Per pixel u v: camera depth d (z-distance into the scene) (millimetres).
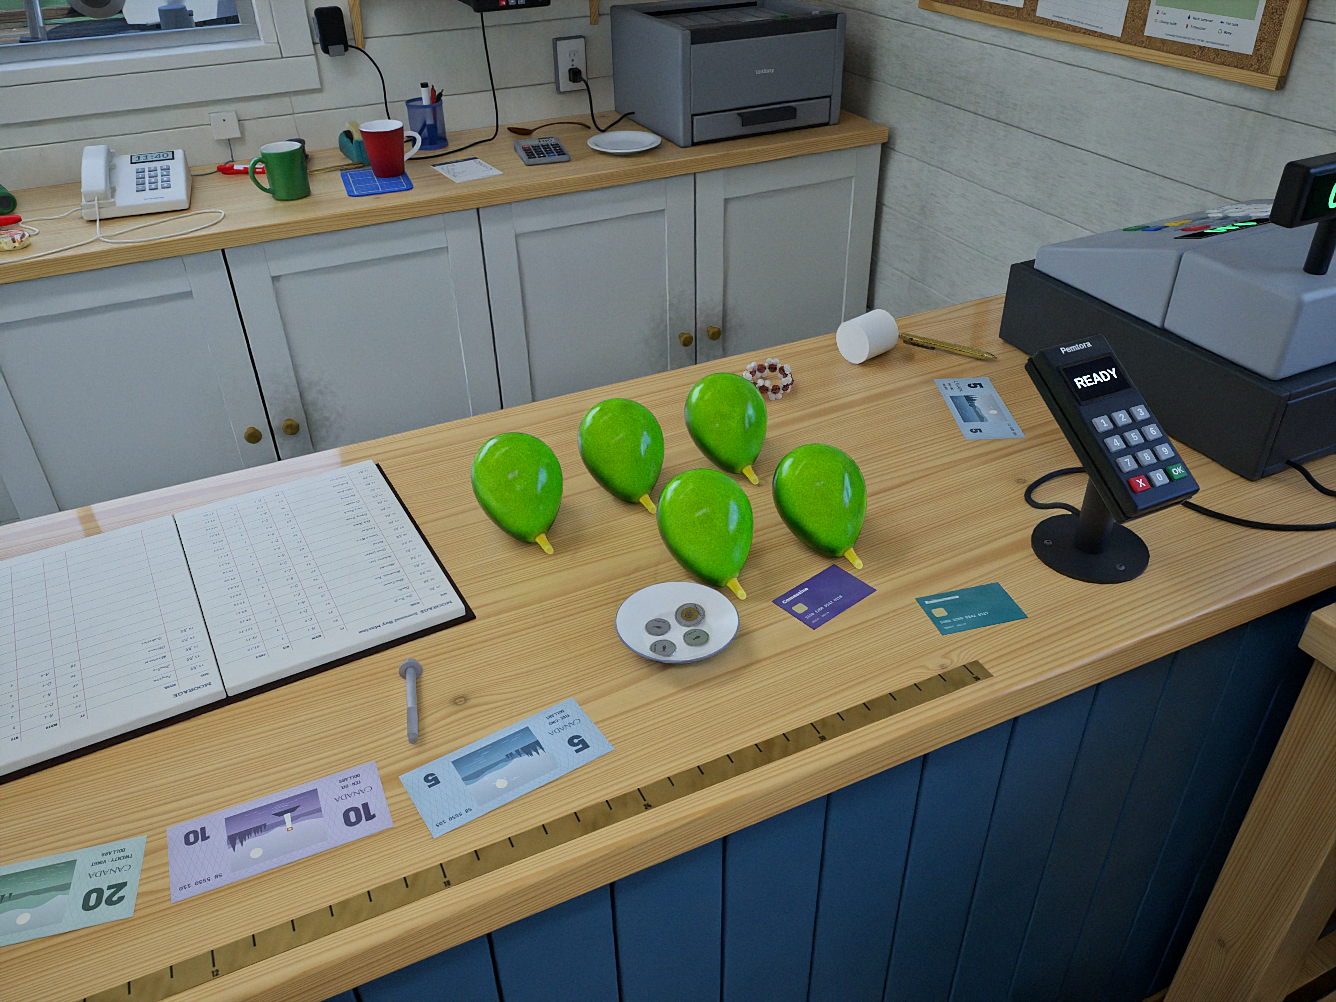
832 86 2413
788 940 979
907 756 850
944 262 2438
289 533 1050
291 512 1081
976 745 947
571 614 959
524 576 1007
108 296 1929
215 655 917
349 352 2191
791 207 2479
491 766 809
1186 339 1156
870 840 951
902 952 1096
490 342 2310
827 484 980
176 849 750
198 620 940
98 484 2105
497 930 783
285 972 670
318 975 678
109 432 2062
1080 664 895
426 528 1077
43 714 846
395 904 709
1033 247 2166
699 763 808
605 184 2217
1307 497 1093
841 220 2560
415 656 916
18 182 2171
